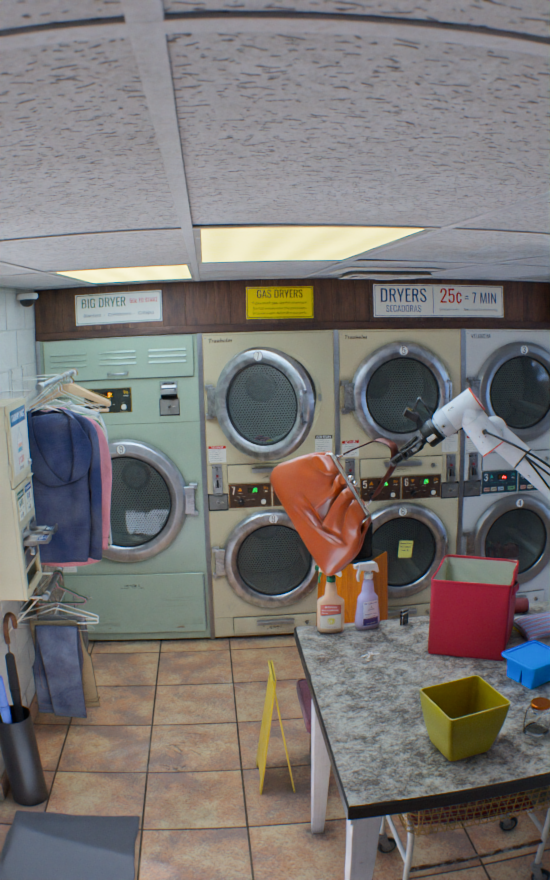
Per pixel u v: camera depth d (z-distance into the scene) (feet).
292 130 2.437
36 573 10.070
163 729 11.577
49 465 10.450
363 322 14.335
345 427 14.680
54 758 10.514
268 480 14.668
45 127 2.176
